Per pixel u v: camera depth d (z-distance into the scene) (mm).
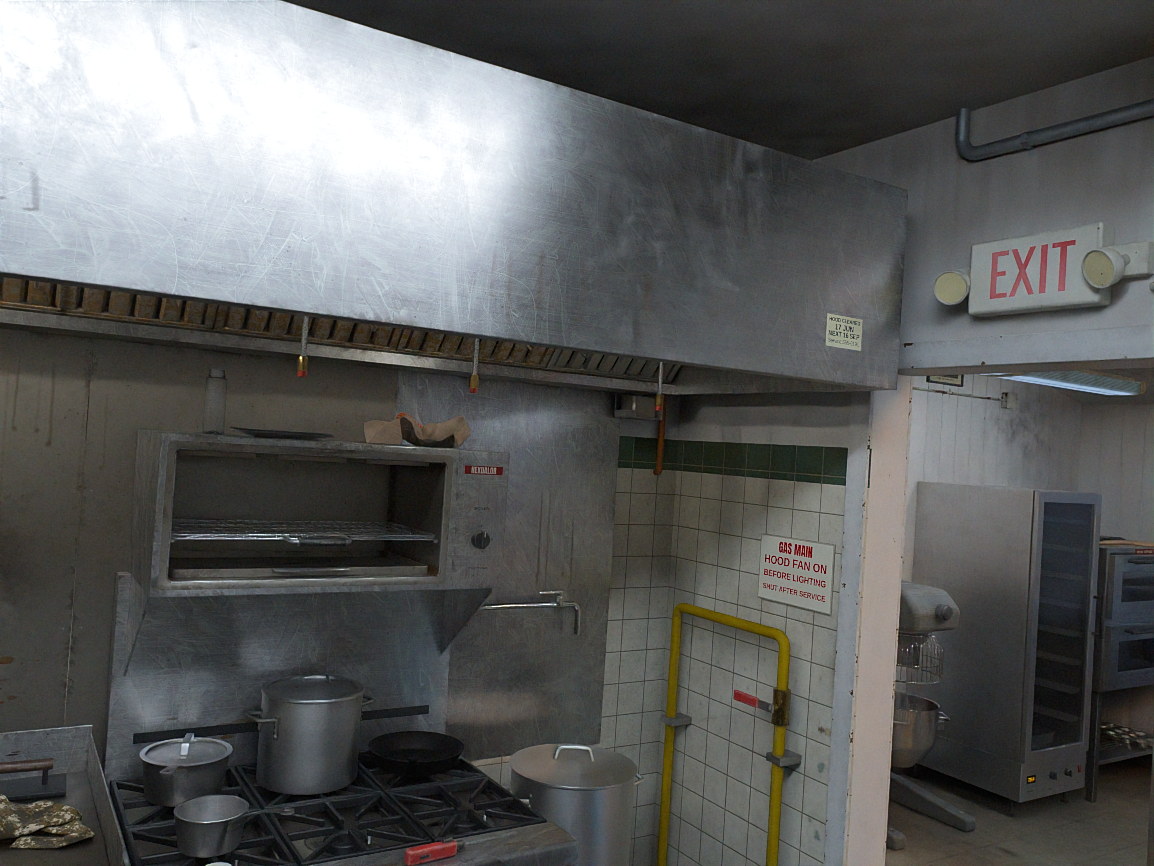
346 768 2334
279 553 2506
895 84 2223
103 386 2325
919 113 2395
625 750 3185
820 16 1909
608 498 3129
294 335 2411
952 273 2254
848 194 2208
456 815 2209
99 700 2332
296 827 2211
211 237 1460
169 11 1423
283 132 1516
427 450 2354
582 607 3082
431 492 2447
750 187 2046
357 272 1585
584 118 1818
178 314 2252
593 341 1838
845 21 1924
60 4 1347
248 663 2463
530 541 2974
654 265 1913
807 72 2187
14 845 1868
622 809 2585
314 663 2555
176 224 1433
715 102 2410
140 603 2135
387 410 2716
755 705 2704
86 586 2313
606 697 3140
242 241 1485
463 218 1686
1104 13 1822
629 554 3180
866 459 2553
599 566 3115
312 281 1545
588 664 3098
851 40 2008
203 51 1450
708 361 1992
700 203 1974
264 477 2498
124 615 2304
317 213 1547
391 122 1612
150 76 1411
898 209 2302
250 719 2468
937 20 1894
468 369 2658
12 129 1318
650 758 3242
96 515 2322
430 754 2612
